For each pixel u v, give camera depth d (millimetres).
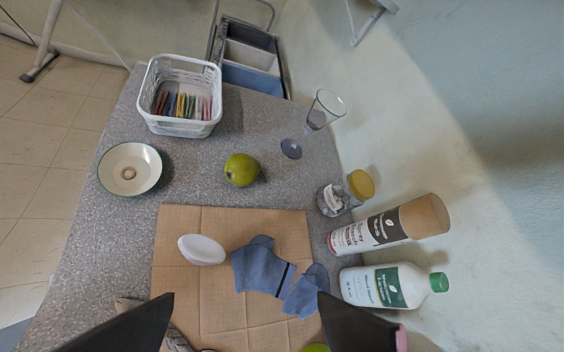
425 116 355
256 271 319
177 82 438
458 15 294
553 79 205
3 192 780
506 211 227
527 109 217
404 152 396
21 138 893
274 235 377
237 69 836
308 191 469
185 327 248
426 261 325
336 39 647
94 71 1259
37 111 979
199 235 196
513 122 227
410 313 331
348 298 365
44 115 987
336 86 632
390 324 55
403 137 401
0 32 1093
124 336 56
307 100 802
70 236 233
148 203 306
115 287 234
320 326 331
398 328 53
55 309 197
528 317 203
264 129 497
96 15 1048
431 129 343
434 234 244
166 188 330
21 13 1025
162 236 291
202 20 1209
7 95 954
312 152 537
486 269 238
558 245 191
